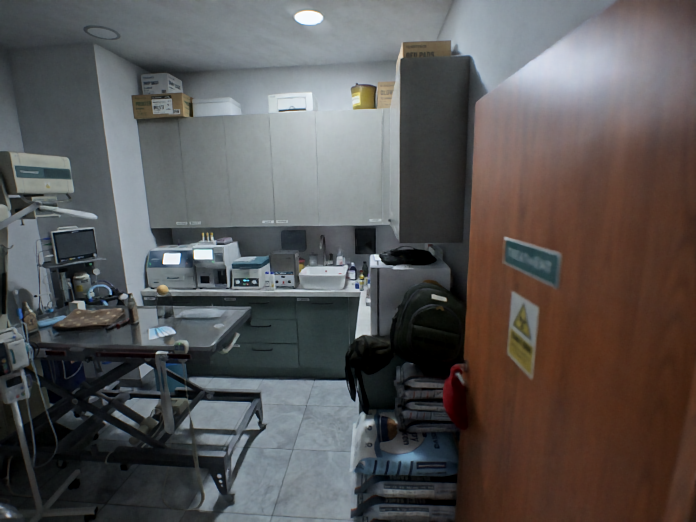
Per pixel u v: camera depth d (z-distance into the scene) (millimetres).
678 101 468
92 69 2650
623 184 571
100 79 2685
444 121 1860
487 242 1174
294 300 3067
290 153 3055
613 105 589
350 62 3188
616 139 584
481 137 1210
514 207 970
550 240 793
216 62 3104
